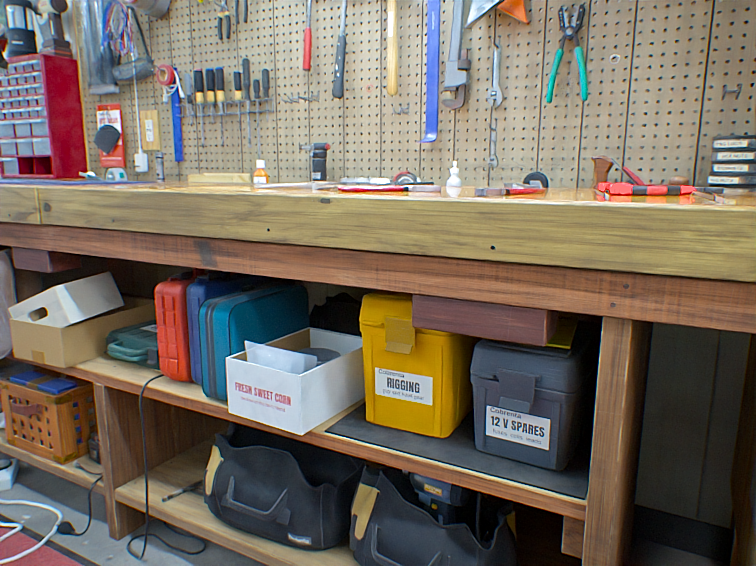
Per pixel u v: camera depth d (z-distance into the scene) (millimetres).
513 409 928
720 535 1413
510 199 838
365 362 1098
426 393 1049
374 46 1613
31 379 1643
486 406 982
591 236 758
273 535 1240
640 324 939
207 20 1886
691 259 706
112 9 1988
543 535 1286
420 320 923
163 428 1586
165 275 2238
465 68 1462
